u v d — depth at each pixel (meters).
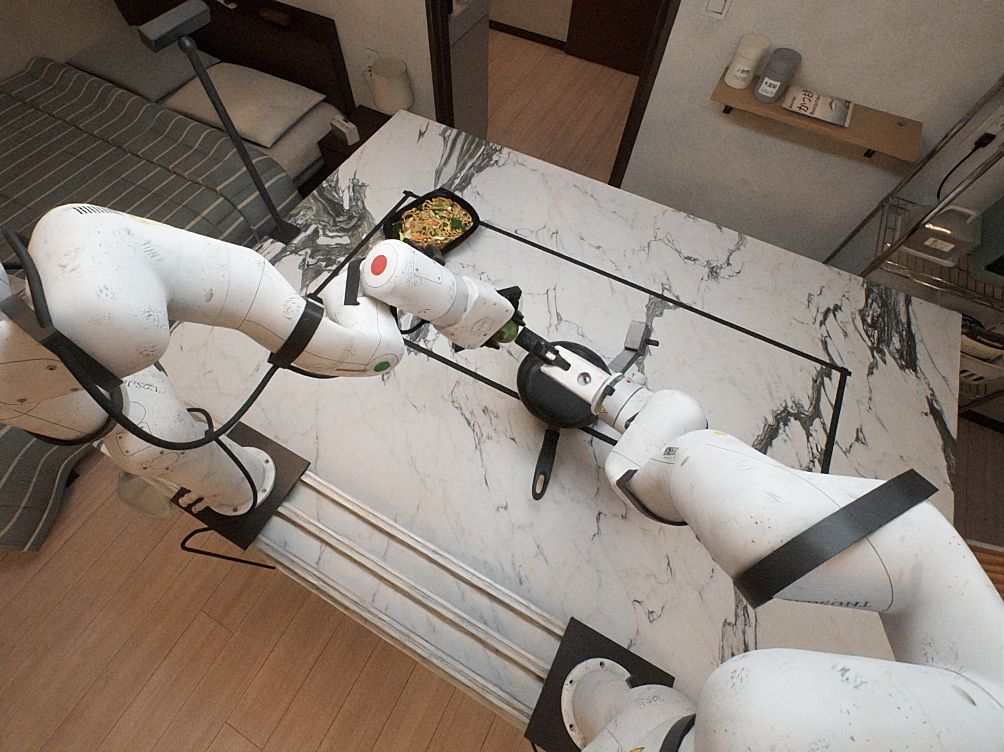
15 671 1.473
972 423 1.964
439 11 1.723
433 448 0.913
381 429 0.930
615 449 0.571
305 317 0.459
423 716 1.440
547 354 0.673
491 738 1.417
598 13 2.985
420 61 1.891
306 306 0.461
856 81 1.277
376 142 1.363
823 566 0.269
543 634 0.763
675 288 1.122
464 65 2.175
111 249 0.347
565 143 2.809
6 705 1.431
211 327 1.039
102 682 1.464
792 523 0.274
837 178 1.489
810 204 1.593
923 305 1.113
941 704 0.219
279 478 0.852
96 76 2.217
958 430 1.947
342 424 0.934
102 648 1.508
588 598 0.790
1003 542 1.730
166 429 0.582
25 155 1.942
